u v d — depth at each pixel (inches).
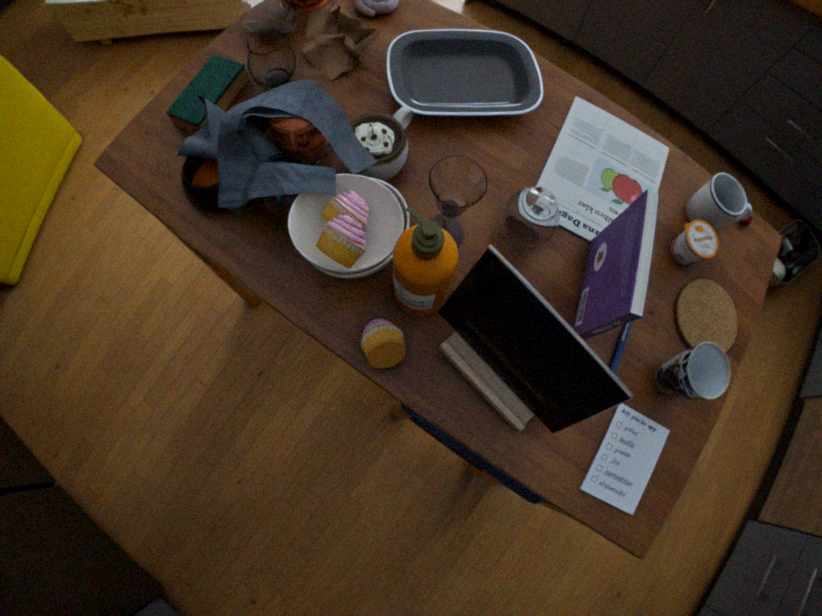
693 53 64.76
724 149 79.08
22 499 49.03
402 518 63.49
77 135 74.48
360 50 29.98
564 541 63.11
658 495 25.81
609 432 26.49
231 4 73.78
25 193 65.69
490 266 22.20
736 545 59.02
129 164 29.97
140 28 77.91
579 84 32.80
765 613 47.26
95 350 67.32
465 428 26.57
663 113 82.08
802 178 67.90
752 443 67.05
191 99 29.26
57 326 67.92
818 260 76.18
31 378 65.60
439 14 34.01
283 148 28.17
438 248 20.33
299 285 28.24
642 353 27.95
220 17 76.95
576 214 29.81
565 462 26.24
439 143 30.90
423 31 31.43
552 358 22.59
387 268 28.67
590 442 26.55
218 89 29.49
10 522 43.98
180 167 29.96
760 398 68.99
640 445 26.33
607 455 26.15
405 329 27.82
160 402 65.96
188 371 67.28
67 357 66.79
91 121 77.66
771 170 71.81
